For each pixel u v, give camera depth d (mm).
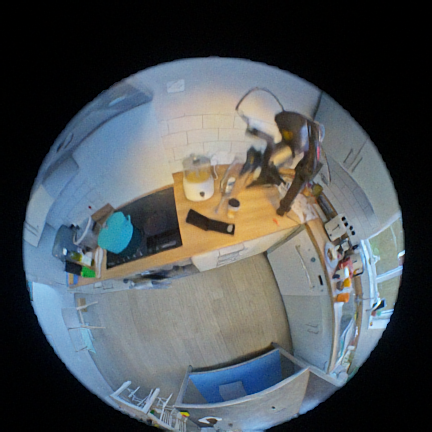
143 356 832
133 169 462
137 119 179
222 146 528
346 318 337
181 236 549
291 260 896
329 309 425
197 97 167
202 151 538
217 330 1099
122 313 1082
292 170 784
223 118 325
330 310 412
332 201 600
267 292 1273
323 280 518
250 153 187
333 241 560
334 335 269
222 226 558
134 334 977
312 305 631
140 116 171
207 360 912
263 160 177
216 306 1219
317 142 79
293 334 869
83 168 198
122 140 246
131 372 589
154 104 138
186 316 1161
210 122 344
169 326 1094
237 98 182
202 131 397
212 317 1165
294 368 664
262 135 106
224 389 482
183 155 528
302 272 761
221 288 1302
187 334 1067
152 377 647
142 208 619
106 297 1135
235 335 1068
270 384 484
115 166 365
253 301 1236
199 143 475
